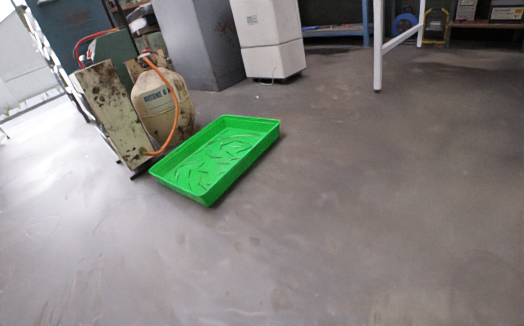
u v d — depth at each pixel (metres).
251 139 0.887
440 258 0.376
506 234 0.371
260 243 0.502
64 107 3.291
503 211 0.413
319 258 0.443
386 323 0.315
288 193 0.616
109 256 0.531
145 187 0.767
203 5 1.219
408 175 0.575
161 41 4.617
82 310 0.410
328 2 2.551
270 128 0.881
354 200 0.549
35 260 0.553
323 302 0.368
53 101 5.168
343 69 1.465
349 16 2.498
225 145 0.889
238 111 1.157
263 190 0.644
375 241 0.445
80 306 0.419
